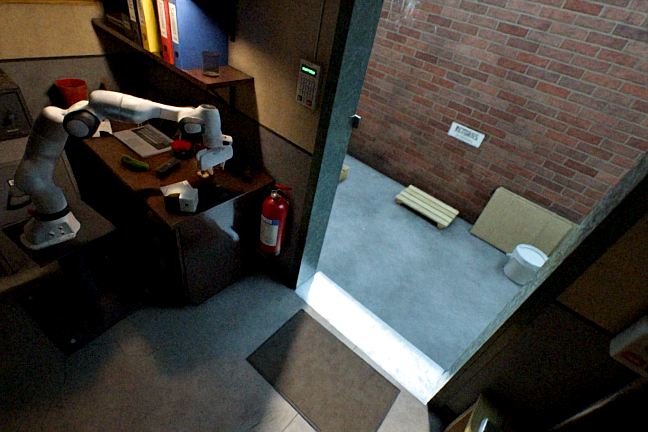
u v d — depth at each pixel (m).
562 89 2.311
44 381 1.506
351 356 1.872
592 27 2.092
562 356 1.154
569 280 1.037
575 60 2.207
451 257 2.724
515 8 2.305
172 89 2.209
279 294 2.123
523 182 2.714
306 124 1.526
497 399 1.423
